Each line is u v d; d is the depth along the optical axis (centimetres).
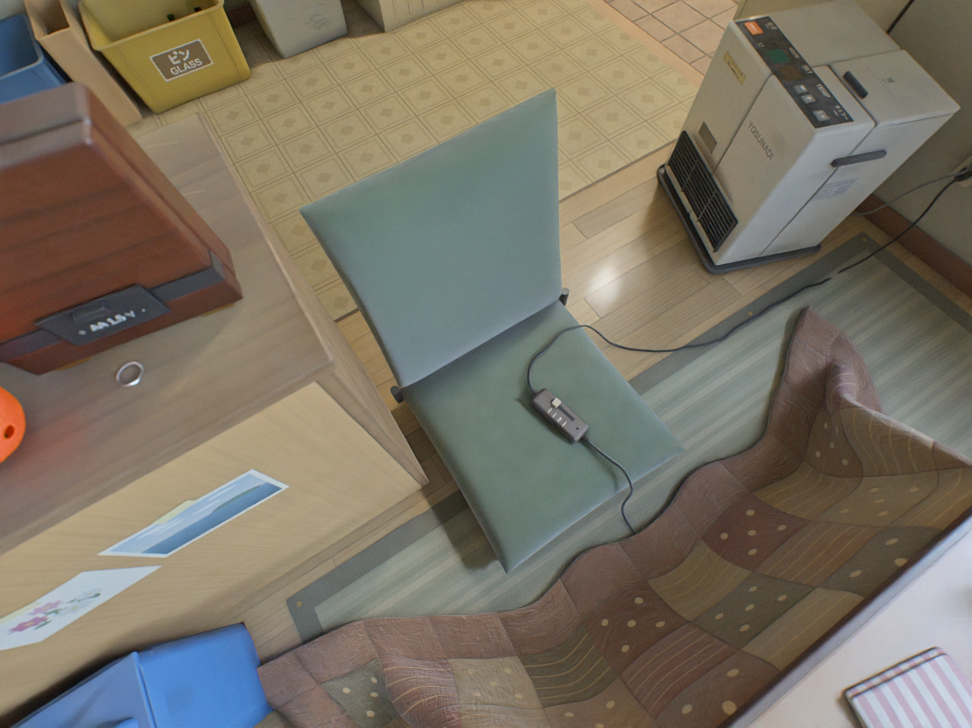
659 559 90.8
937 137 104.2
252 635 91.2
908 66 88.3
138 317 34.1
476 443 92.6
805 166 89.5
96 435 34.0
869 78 87.5
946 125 101.9
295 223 134.9
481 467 90.7
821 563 71.2
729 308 116.1
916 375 106.1
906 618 55.0
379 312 78.6
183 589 62.4
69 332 32.6
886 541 65.7
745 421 103.7
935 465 72.6
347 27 173.7
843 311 113.8
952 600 55.5
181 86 154.8
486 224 76.7
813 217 107.2
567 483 88.4
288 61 166.9
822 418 100.7
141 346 37.0
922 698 50.7
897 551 62.1
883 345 109.5
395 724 82.3
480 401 96.1
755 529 89.2
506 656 85.6
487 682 80.7
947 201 108.5
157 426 34.1
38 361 34.2
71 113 24.0
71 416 34.7
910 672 51.9
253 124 153.8
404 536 97.2
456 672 83.5
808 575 70.4
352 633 88.6
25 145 23.1
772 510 91.2
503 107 151.0
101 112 25.7
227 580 70.8
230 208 42.7
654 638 78.1
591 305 118.5
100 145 24.0
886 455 81.3
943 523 62.1
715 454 101.0
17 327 30.9
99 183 25.2
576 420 90.8
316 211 63.6
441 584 93.0
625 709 68.0
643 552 91.4
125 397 35.2
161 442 33.5
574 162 139.4
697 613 79.1
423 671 83.8
